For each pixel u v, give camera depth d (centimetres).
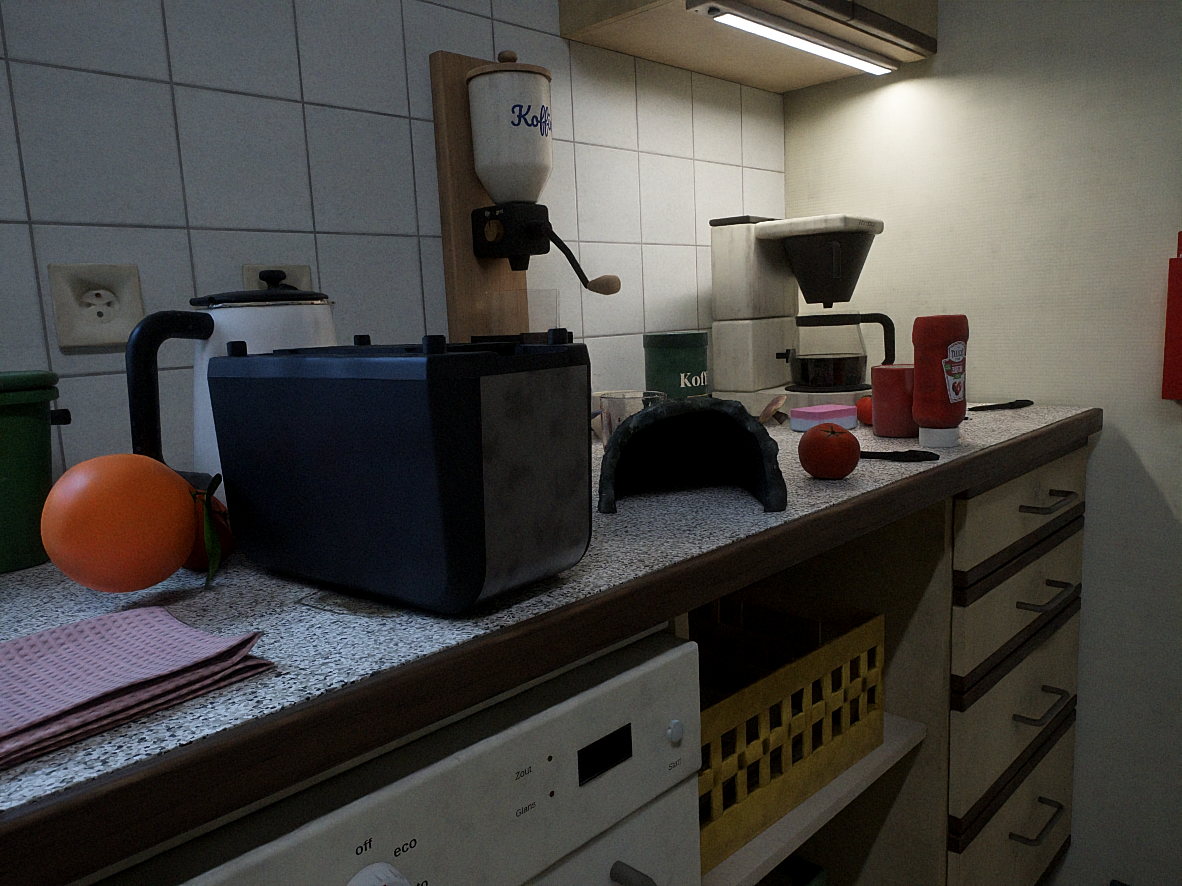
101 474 57.6
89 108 87.8
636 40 135.2
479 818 53.6
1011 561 122.4
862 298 169.7
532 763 56.5
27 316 85.4
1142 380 138.9
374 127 110.6
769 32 128.5
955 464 100.5
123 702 43.2
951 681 114.5
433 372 51.0
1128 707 147.1
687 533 74.8
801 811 96.3
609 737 61.7
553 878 59.3
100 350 90.2
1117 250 138.7
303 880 45.3
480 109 111.4
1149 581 142.2
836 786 101.0
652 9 121.5
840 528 81.8
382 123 111.4
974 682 115.0
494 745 54.1
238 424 64.4
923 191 158.6
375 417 54.5
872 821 122.6
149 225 92.6
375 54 110.0
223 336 76.4
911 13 143.5
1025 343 150.2
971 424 129.8
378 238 112.3
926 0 147.0
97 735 42.2
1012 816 130.7
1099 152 138.5
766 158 172.4
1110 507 144.7
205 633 53.2
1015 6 143.9
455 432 51.8
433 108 116.1
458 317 119.0
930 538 110.8
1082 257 142.3
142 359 71.7
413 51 113.8
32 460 72.1
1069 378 146.2
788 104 174.8
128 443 92.8
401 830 49.5
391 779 50.0
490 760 53.9
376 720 46.8
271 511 64.0
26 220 84.7
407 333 116.4
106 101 88.8
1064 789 149.4
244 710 44.2
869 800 122.5
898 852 120.5
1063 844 151.5
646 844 66.3
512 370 54.1
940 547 110.1
